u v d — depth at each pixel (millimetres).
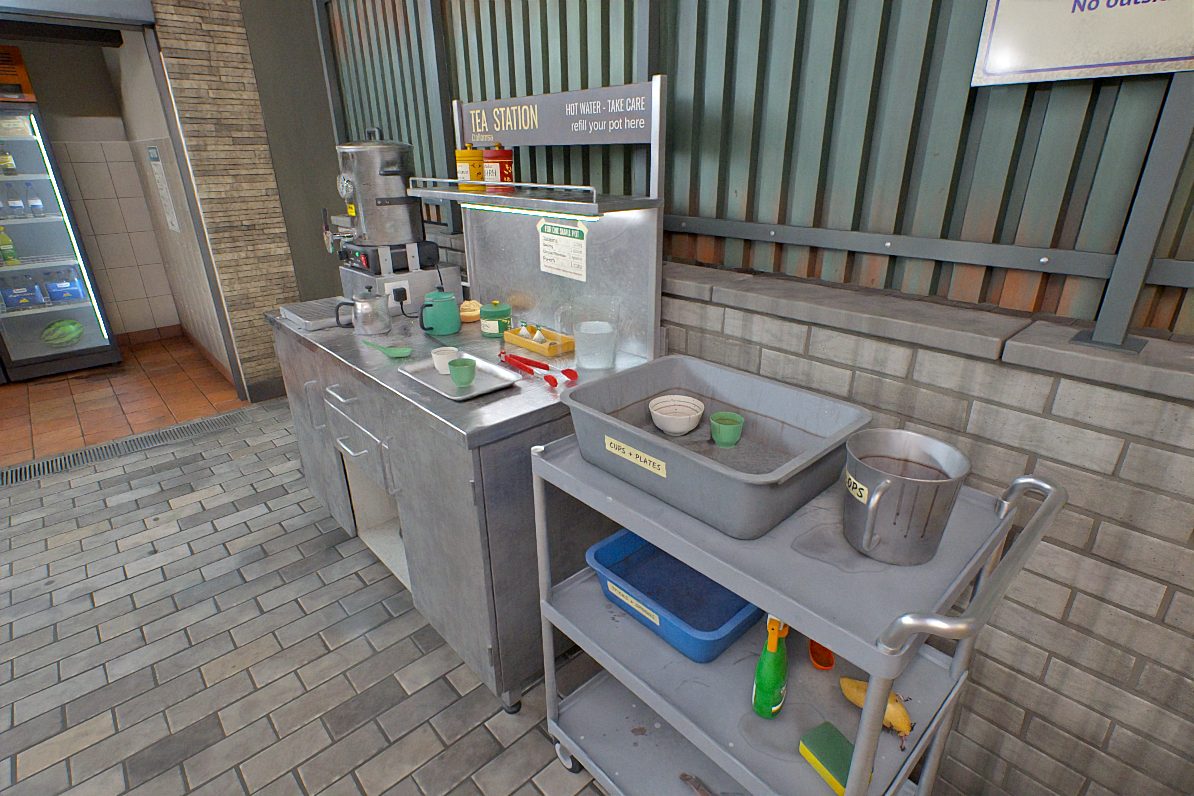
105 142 4384
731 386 1244
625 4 1575
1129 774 1077
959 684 1063
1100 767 1109
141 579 2156
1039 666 1142
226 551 2302
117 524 2476
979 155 1088
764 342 1403
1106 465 981
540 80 1884
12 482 2826
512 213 1887
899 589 816
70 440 3214
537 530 1210
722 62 1412
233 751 1531
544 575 1248
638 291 1570
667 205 1662
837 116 1274
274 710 1644
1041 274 1067
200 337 4410
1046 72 943
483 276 2111
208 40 3050
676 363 1330
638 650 1173
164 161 3642
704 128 1495
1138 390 928
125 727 1599
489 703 1652
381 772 1473
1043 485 904
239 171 3294
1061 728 1145
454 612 1574
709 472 902
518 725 1589
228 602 2036
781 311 1324
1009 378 1052
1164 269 936
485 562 1360
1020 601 1137
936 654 1135
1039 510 835
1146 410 924
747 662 1142
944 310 1206
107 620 1970
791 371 1370
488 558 1363
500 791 1424
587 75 1762
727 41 1392
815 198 1334
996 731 1237
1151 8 843
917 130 1166
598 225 1615
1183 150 859
